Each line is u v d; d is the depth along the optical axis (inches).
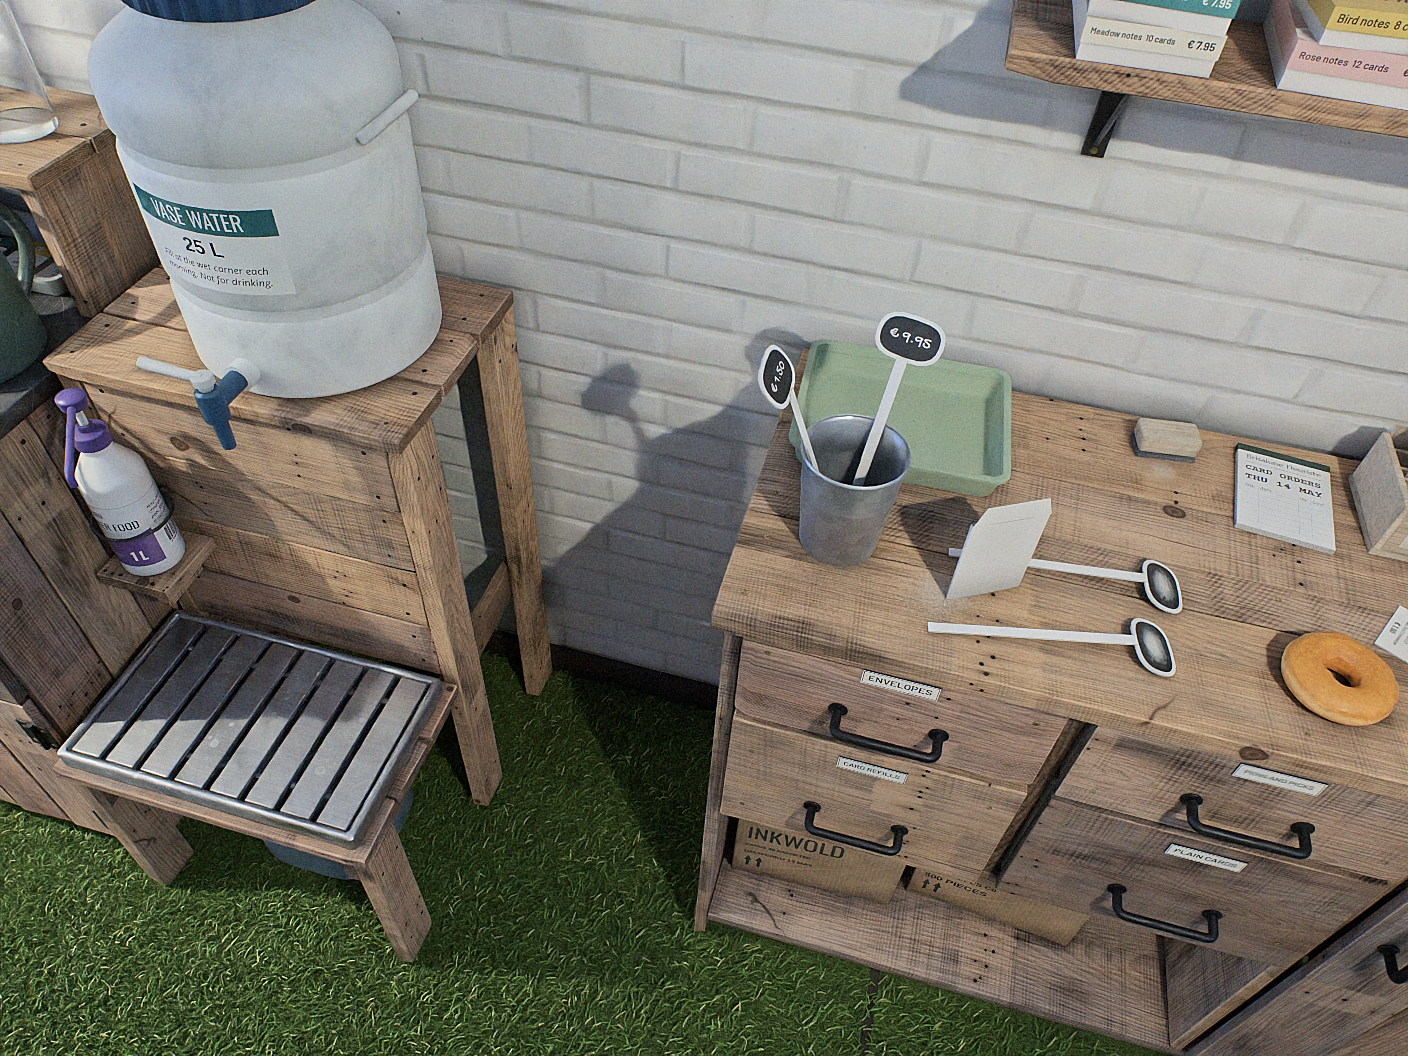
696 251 49.90
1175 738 37.12
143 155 38.84
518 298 55.08
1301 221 41.34
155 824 62.77
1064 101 40.42
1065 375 49.36
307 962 63.71
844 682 40.97
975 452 46.45
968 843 47.28
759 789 48.93
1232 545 43.32
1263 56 34.25
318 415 46.05
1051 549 42.58
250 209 39.44
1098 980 61.51
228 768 53.65
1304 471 46.51
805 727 44.05
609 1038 61.56
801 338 52.00
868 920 63.34
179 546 53.86
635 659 76.81
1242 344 45.83
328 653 59.05
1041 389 50.34
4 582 50.13
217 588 59.59
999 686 37.71
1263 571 42.34
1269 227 41.75
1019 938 63.06
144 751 54.11
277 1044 60.35
